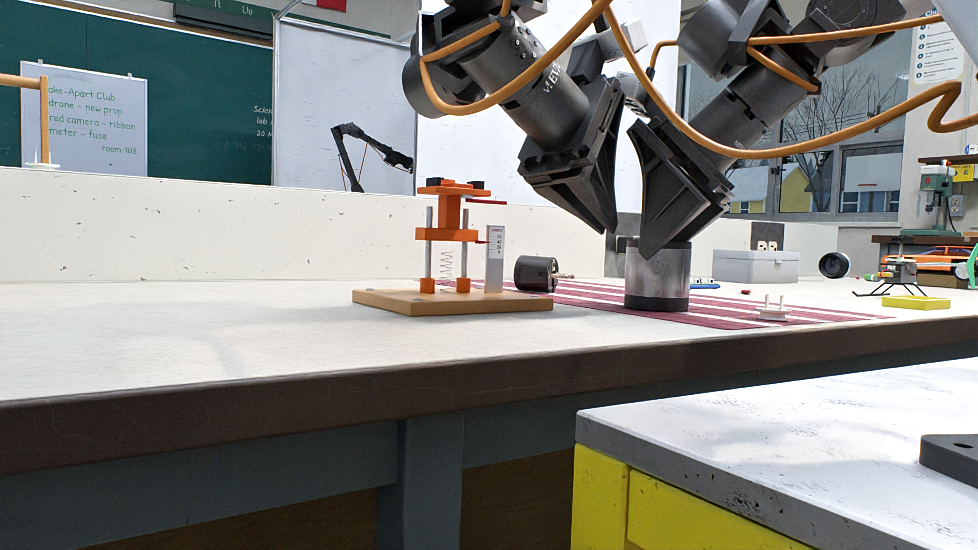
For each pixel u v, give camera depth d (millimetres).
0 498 286
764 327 553
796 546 230
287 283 826
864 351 611
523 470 1159
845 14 555
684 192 608
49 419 260
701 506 264
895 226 3921
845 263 1456
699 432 296
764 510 238
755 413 334
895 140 4094
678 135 616
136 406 276
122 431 274
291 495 357
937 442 260
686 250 637
